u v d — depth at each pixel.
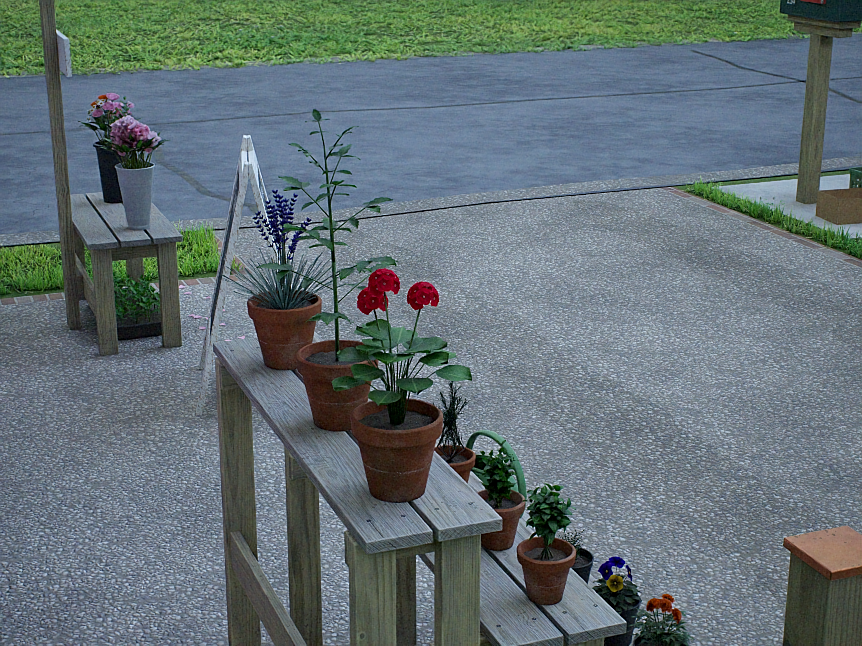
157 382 5.210
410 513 2.292
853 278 6.523
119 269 6.639
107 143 5.471
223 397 3.079
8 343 5.632
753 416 4.894
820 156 7.889
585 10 18.126
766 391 5.126
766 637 3.499
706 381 5.224
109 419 4.863
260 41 14.875
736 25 16.588
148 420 4.854
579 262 6.785
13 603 3.658
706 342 5.650
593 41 15.020
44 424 4.820
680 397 5.067
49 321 5.903
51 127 5.568
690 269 6.668
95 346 5.598
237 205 4.687
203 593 3.705
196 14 17.360
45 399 5.045
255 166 4.900
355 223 2.537
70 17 17.099
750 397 5.068
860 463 4.513
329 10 18.375
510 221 7.564
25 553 3.922
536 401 5.026
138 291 5.977
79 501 4.239
